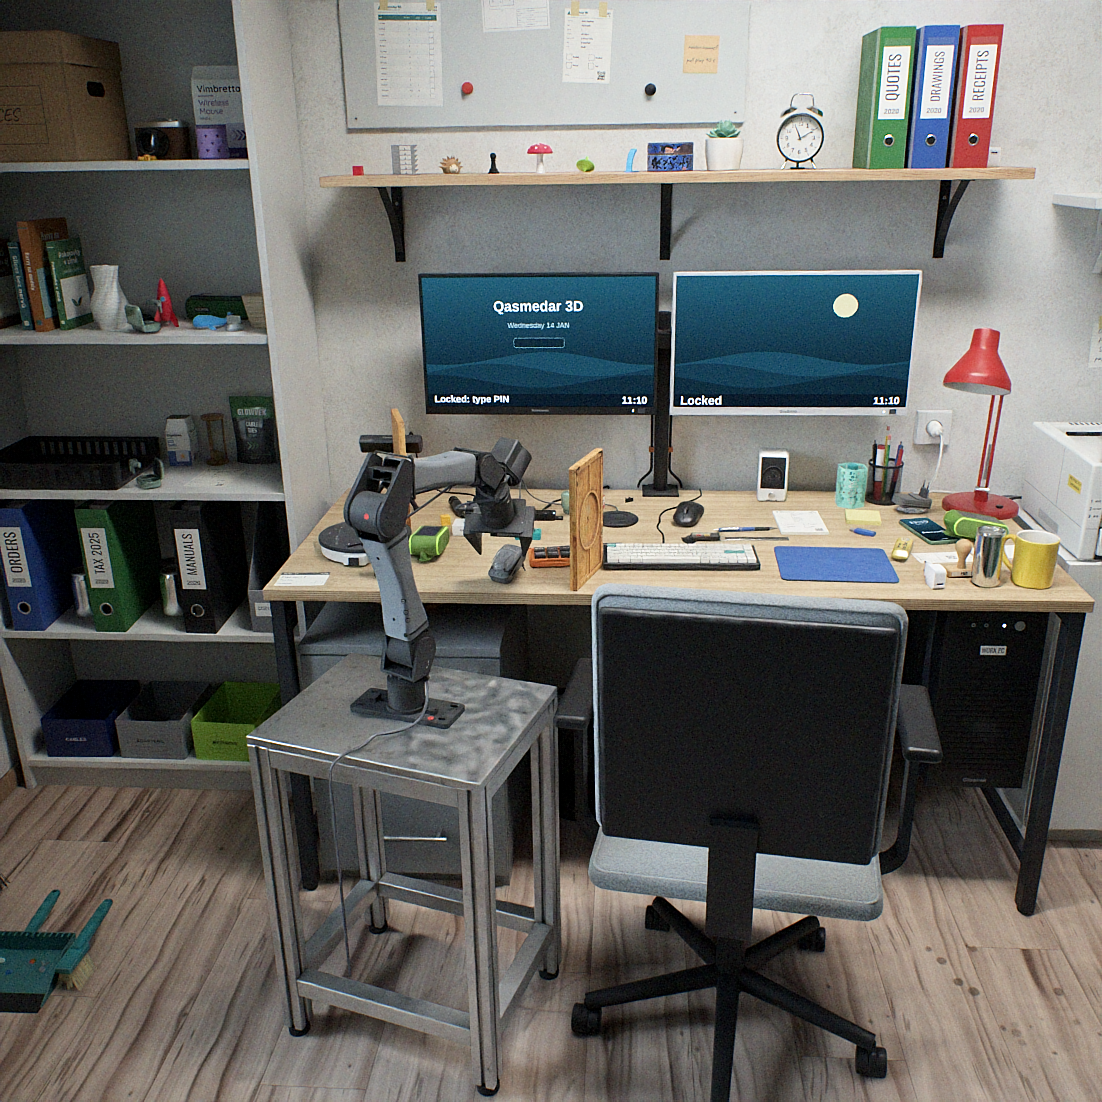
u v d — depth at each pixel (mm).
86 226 2567
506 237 2532
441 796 1679
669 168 2288
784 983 2114
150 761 2751
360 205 2529
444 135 2462
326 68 2429
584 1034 1999
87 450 2768
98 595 2599
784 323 2408
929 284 2505
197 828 2624
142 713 2882
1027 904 2277
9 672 2683
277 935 1923
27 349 2684
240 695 2931
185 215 2543
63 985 2135
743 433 2658
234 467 2678
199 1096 1880
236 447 2738
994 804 2461
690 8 2325
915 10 2308
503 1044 1979
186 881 2434
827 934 2243
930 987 2098
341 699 1899
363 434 2726
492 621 2300
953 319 2529
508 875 2396
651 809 1602
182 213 2541
